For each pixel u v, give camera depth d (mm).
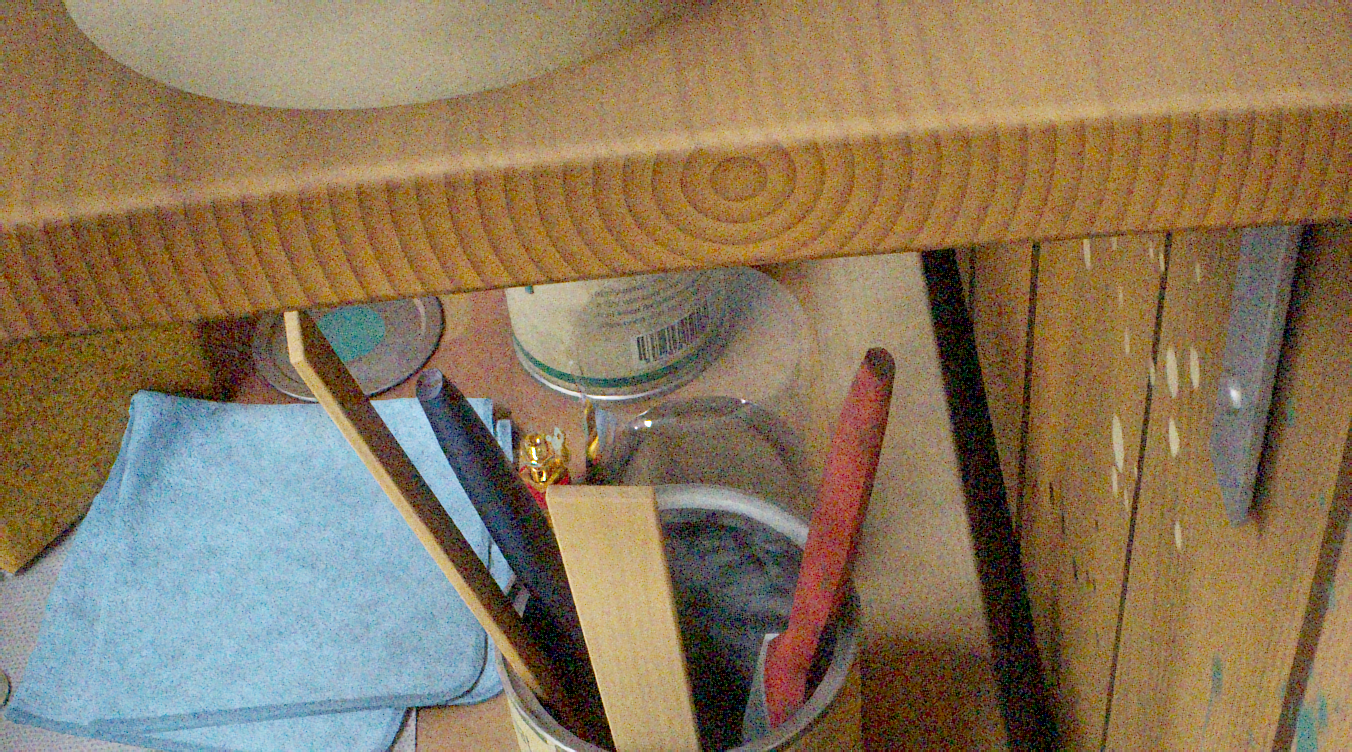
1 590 795
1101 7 286
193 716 750
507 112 274
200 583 785
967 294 926
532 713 606
